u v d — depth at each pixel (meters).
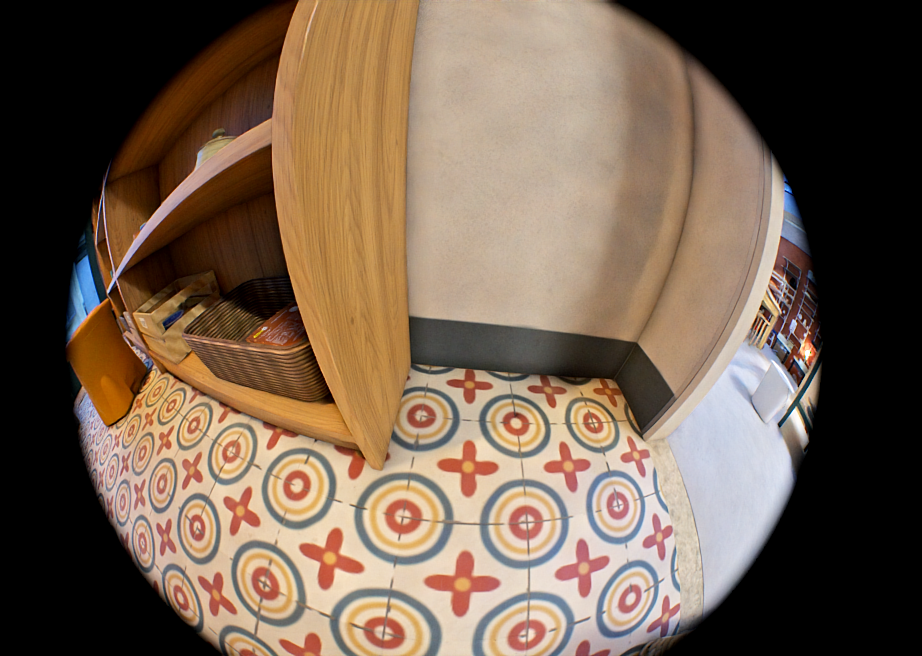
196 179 0.070
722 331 0.178
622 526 0.221
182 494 0.160
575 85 0.153
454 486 0.318
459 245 0.368
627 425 0.399
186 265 0.387
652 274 0.333
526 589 0.173
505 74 0.169
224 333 0.333
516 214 0.323
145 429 0.199
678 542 0.140
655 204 0.246
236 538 0.162
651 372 0.379
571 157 0.244
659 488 0.255
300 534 0.215
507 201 0.312
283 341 0.280
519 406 0.458
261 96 0.148
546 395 0.484
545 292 0.404
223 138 0.103
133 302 0.211
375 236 0.227
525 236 0.344
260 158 0.088
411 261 0.394
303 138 0.078
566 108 0.189
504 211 0.323
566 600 0.143
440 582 0.191
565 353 0.489
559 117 0.204
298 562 0.176
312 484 0.289
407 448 0.371
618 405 0.450
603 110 0.169
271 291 0.410
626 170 0.228
